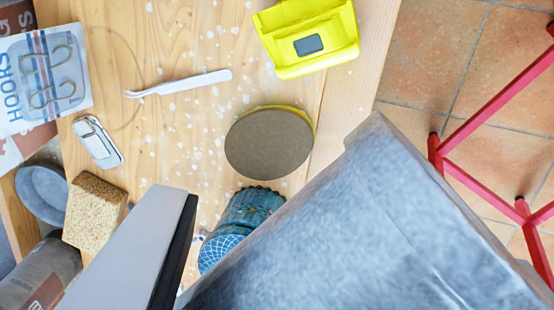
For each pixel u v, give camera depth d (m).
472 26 1.127
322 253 0.058
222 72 0.408
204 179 0.487
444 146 1.177
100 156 0.502
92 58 0.442
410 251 0.052
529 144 1.248
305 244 0.060
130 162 0.503
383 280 0.054
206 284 0.071
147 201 0.072
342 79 0.383
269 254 0.064
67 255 0.649
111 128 0.484
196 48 0.405
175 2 0.387
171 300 0.066
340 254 0.056
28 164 0.623
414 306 0.053
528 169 1.288
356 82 0.381
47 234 0.680
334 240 0.057
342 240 0.057
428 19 1.147
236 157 0.440
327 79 0.387
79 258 0.666
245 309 0.062
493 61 1.158
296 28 0.346
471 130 1.134
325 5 0.346
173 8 0.390
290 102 0.408
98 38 0.428
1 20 0.406
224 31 0.389
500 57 1.149
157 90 0.429
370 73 0.373
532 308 0.051
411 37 1.181
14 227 0.641
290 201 0.070
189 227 0.071
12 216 0.631
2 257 0.701
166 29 0.403
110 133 0.488
